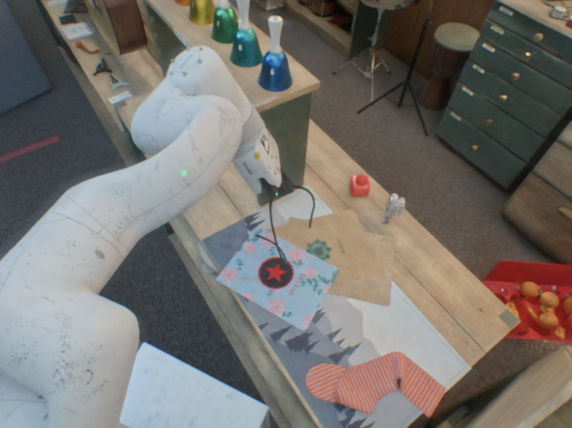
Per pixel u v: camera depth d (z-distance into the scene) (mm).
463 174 2269
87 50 1703
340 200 1035
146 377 911
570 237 1730
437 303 868
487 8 2250
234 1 3428
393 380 760
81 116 2425
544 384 642
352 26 2728
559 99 1690
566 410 573
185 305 1708
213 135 412
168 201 390
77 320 300
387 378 763
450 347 808
